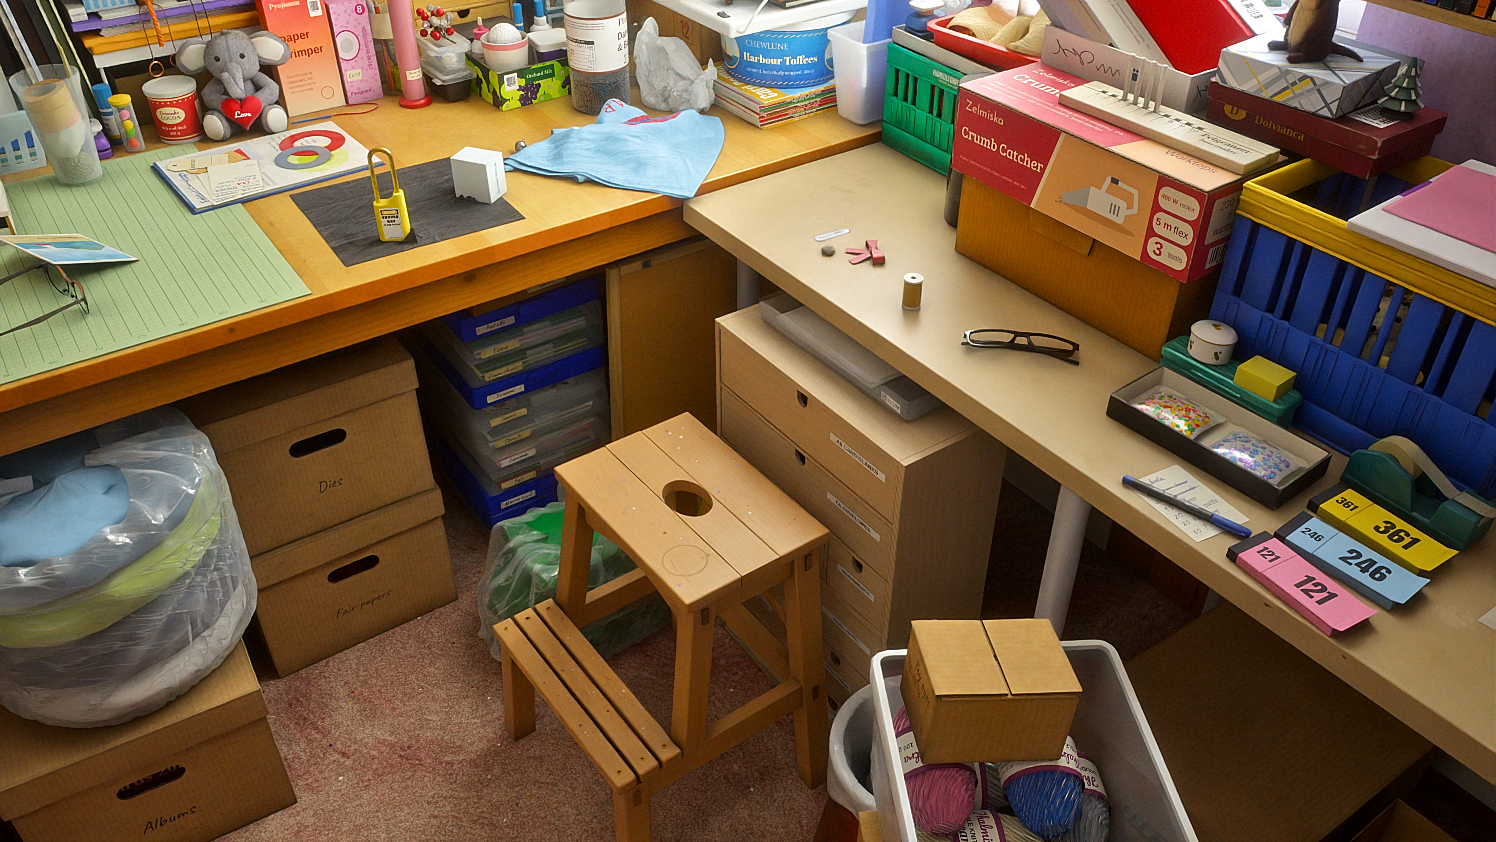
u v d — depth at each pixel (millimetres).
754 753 1888
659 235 1881
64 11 1891
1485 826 1775
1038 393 1415
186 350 1494
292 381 1793
